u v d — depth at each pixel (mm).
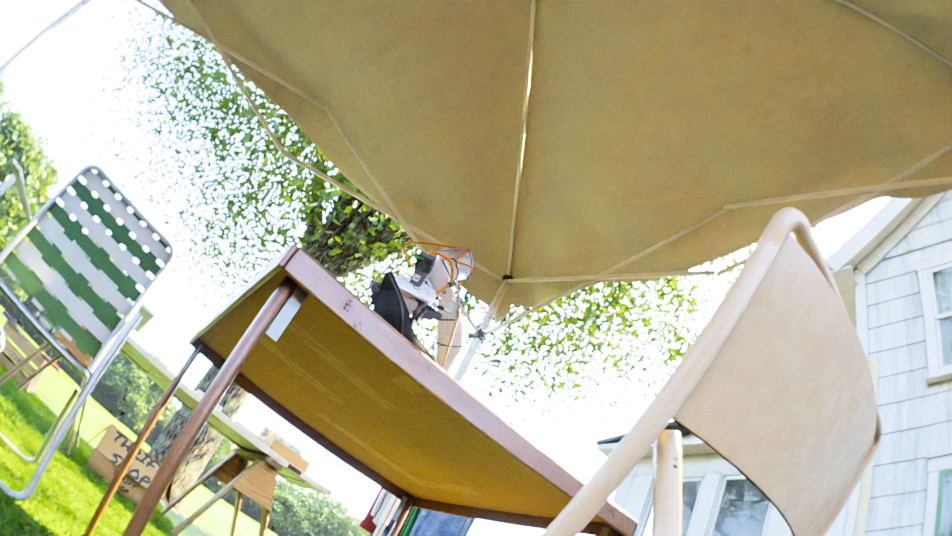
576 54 1831
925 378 3266
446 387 802
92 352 1373
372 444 1319
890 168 1316
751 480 424
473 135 2221
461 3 1831
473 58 1988
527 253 2601
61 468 1545
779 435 428
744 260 1561
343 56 2026
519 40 1959
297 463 2899
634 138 1794
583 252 2309
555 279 2348
